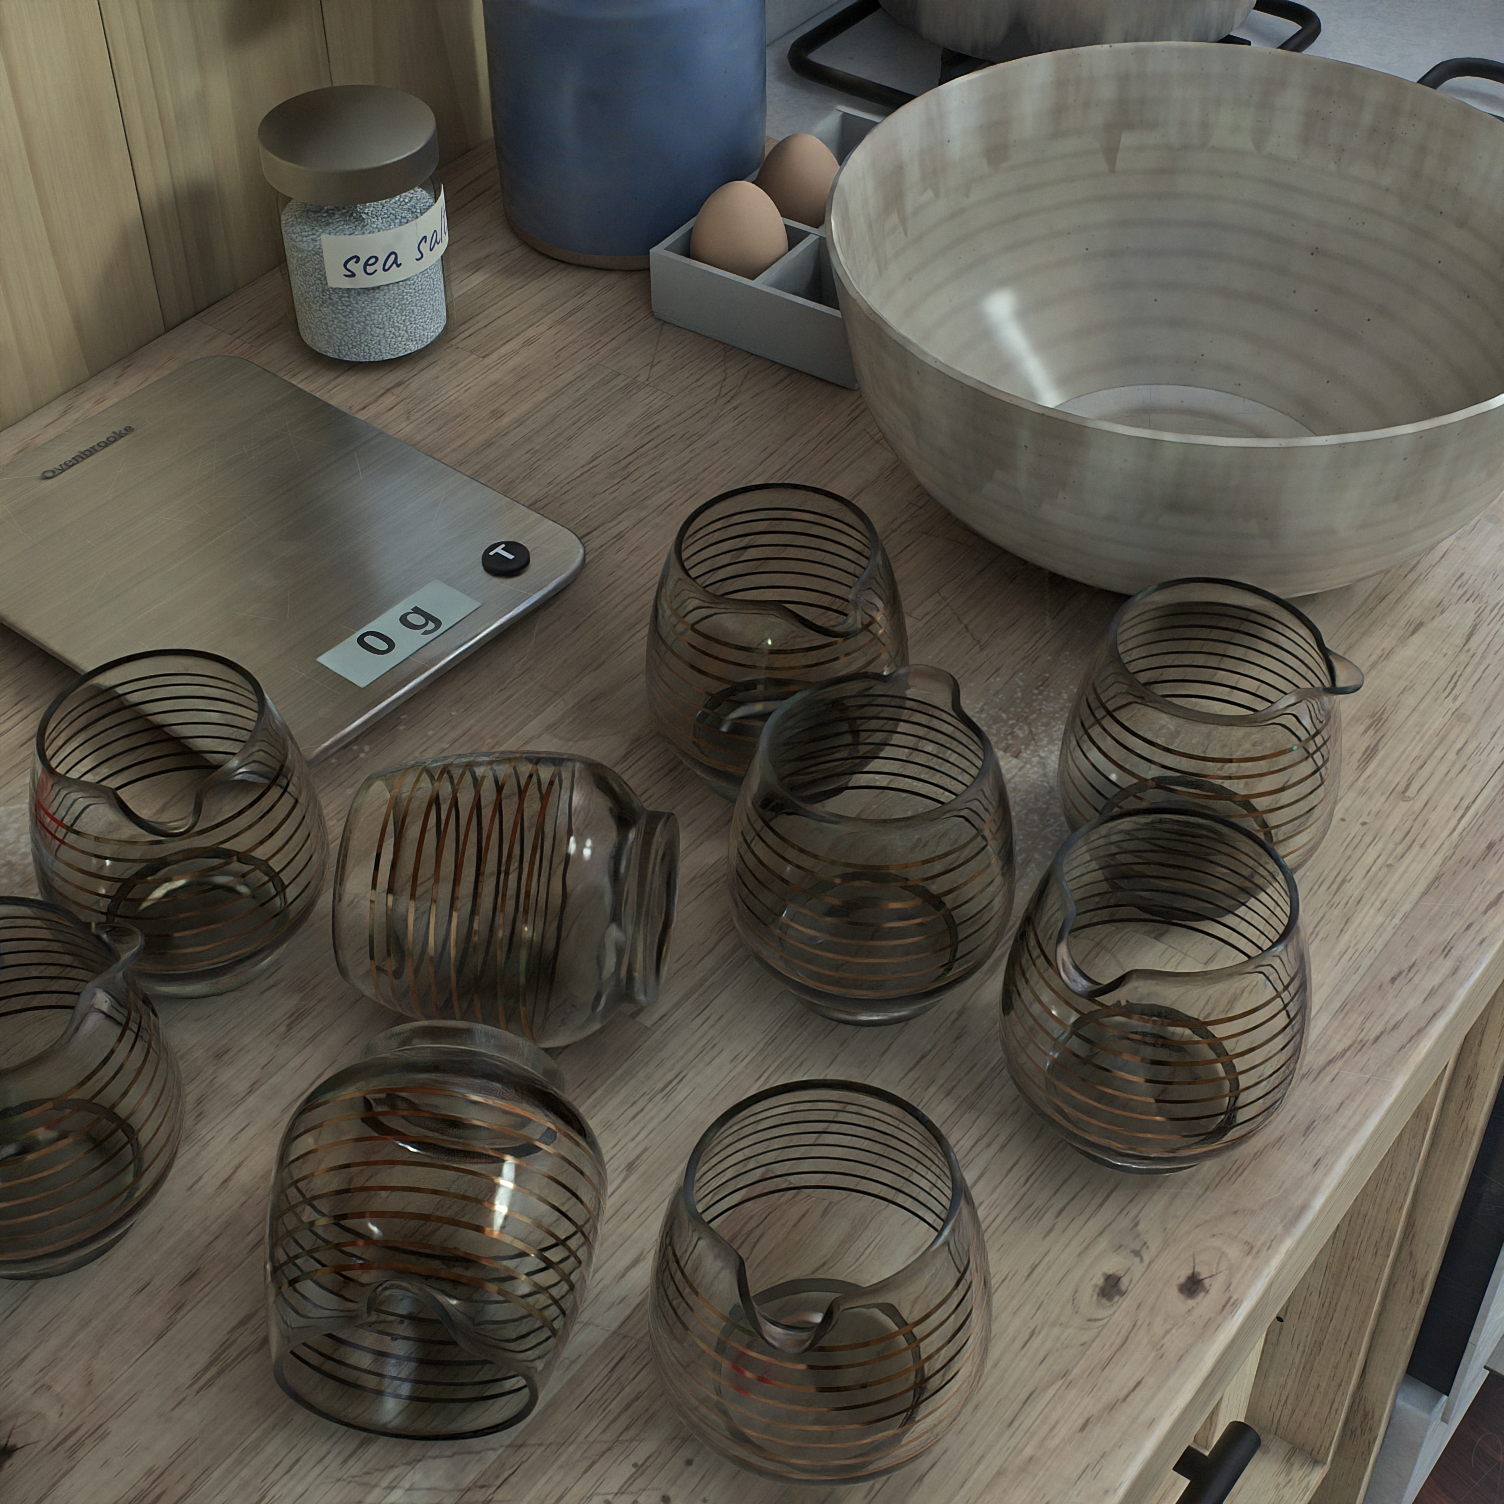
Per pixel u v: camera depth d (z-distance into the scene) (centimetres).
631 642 87.8
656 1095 72.1
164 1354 65.5
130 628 85.6
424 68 110.1
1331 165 95.4
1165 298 98.2
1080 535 79.8
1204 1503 73.9
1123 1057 64.5
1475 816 80.9
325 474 92.5
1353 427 94.2
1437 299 93.6
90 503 91.1
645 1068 72.9
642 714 84.8
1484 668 86.6
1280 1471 143.9
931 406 79.8
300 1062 73.1
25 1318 66.3
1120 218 98.0
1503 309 90.7
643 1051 73.4
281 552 88.8
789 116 119.8
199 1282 67.2
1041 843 80.0
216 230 103.5
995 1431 63.7
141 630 85.5
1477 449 77.8
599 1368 65.1
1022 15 112.4
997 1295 66.8
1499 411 76.7
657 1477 62.7
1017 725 84.4
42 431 97.7
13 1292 67.0
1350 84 93.6
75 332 99.2
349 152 94.9
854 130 110.8
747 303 100.2
